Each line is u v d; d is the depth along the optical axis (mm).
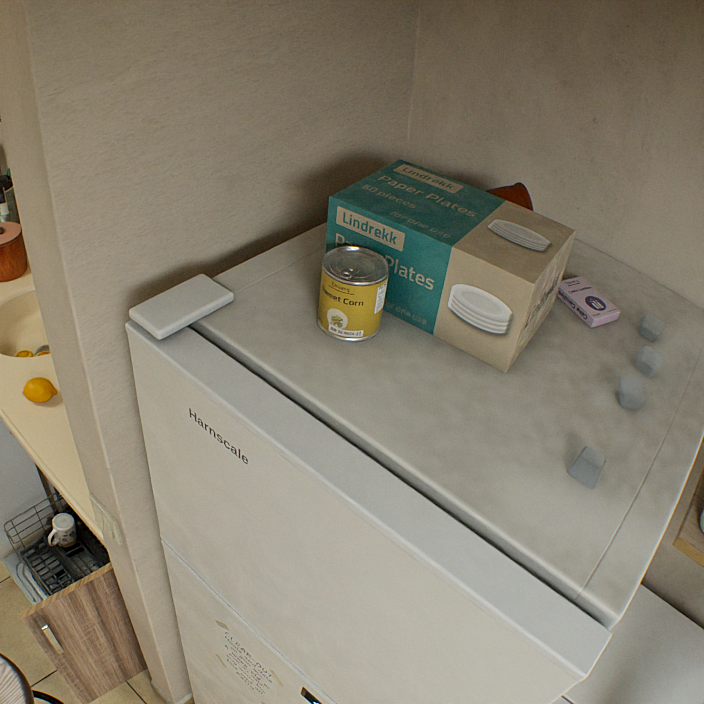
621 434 566
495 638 453
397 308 715
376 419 600
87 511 1495
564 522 492
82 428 989
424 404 614
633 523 481
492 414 599
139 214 774
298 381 644
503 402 611
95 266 768
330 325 690
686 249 758
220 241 901
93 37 599
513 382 634
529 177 939
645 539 465
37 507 2140
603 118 779
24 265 2303
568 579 448
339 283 649
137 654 1766
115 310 829
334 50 853
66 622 1424
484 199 707
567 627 417
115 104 665
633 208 807
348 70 897
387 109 1015
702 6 554
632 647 858
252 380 652
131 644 1702
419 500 529
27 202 738
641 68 686
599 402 604
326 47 839
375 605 582
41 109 606
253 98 800
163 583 1308
